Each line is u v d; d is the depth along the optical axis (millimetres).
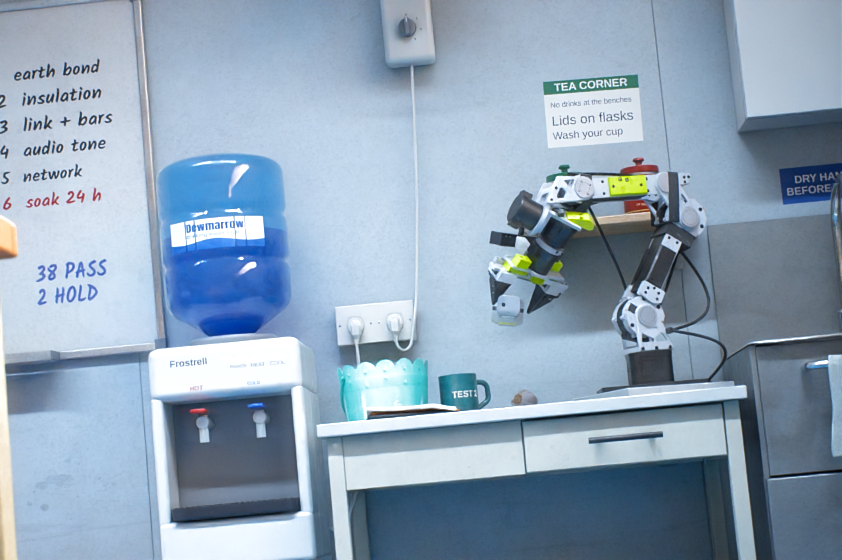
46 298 4036
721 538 3849
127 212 4047
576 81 4031
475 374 3791
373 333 3960
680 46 4029
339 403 3984
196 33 4099
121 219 4046
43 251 4048
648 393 3488
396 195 4029
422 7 4011
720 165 3993
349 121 4055
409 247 4014
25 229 4057
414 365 3721
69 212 4055
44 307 4034
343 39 4077
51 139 4077
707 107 4009
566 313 3976
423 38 4003
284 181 4048
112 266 4035
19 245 4053
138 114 4071
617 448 3456
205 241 3696
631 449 3454
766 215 3974
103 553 3977
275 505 3593
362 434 3493
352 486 3482
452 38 4062
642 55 4032
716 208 3983
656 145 4007
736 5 3877
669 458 3448
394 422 3469
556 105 4028
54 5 4107
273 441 3737
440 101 4047
